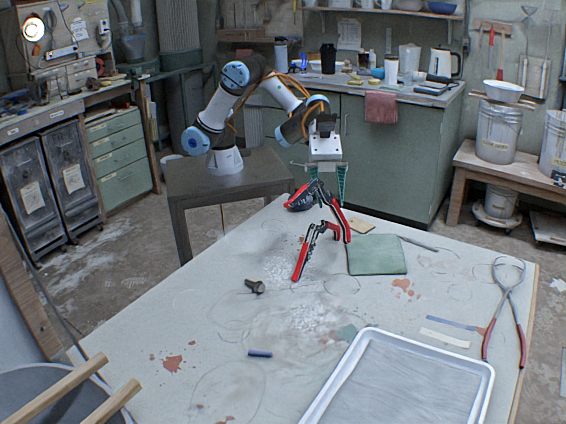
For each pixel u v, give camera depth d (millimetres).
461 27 2250
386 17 2515
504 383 568
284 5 2885
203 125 1113
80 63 2356
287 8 2884
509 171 2083
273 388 613
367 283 837
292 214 1105
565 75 1960
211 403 588
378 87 2147
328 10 2729
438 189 2338
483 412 506
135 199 2908
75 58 2409
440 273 848
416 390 572
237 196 1248
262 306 790
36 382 504
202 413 570
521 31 2022
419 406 545
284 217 1093
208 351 687
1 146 1925
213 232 2502
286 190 1283
